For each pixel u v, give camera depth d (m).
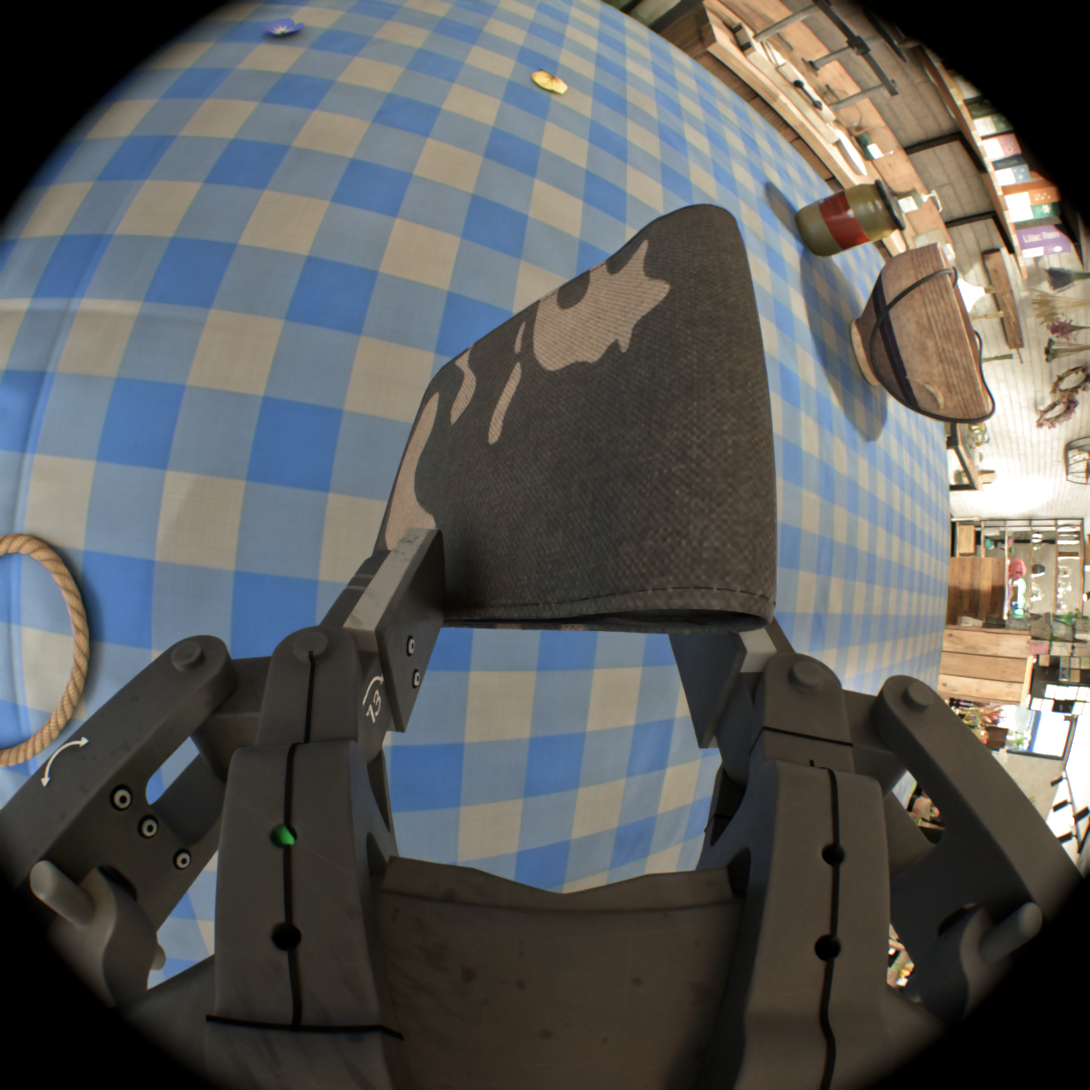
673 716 0.306
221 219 0.154
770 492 0.060
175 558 0.158
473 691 0.231
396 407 0.210
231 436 0.170
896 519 0.567
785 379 0.387
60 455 0.124
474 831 0.230
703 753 0.326
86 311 0.122
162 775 0.148
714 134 0.367
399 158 0.199
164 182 0.130
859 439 0.486
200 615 0.164
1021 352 1.272
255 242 0.166
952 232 0.916
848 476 0.461
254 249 0.166
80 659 0.125
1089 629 1.411
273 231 0.170
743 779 0.060
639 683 0.289
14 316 0.095
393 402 0.209
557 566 0.081
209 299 0.158
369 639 0.064
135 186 0.121
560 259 0.257
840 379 0.464
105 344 0.131
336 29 0.157
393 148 0.197
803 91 0.438
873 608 0.511
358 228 0.193
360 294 0.197
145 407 0.147
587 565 0.074
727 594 0.055
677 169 0.323
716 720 0.069
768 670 0.057
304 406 0.187
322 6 0.144
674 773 0.310
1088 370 0.979
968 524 4.247
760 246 0.385
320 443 0.192
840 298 0.494
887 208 0.330
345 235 0.190
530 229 0.245
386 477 0.208
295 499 0.187
